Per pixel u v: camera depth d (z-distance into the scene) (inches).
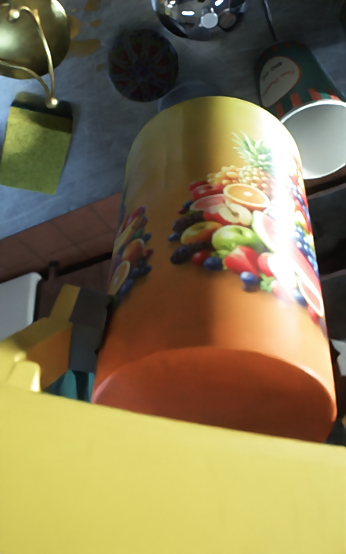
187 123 7.01
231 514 3.06
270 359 4.07
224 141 6.49
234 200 5.51
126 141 21.86
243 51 18.42
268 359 4.07
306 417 4.64
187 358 4.13
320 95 15.21
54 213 25.51
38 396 3.56
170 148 6.66
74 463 3.14
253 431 4.86
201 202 5.49
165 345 4.14
